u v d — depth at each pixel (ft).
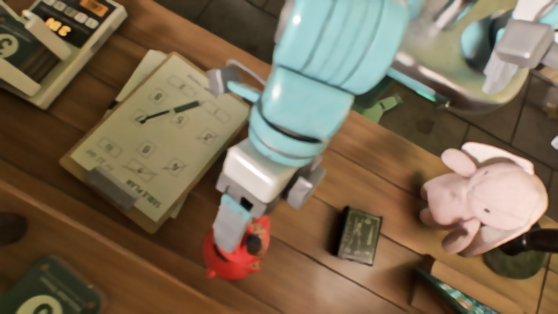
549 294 2.025
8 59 1.654
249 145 0.769
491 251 2.035
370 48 0.551
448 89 2.207
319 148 0.742
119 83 1.981
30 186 1.754
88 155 1.793
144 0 2.160
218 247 1.077
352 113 2.162
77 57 1.887
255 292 1.778
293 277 1.828
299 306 1.792
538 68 6.222
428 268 1.864
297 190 0.827
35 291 1.098
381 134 2.152
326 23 0.536
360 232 1.809
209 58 2.116
